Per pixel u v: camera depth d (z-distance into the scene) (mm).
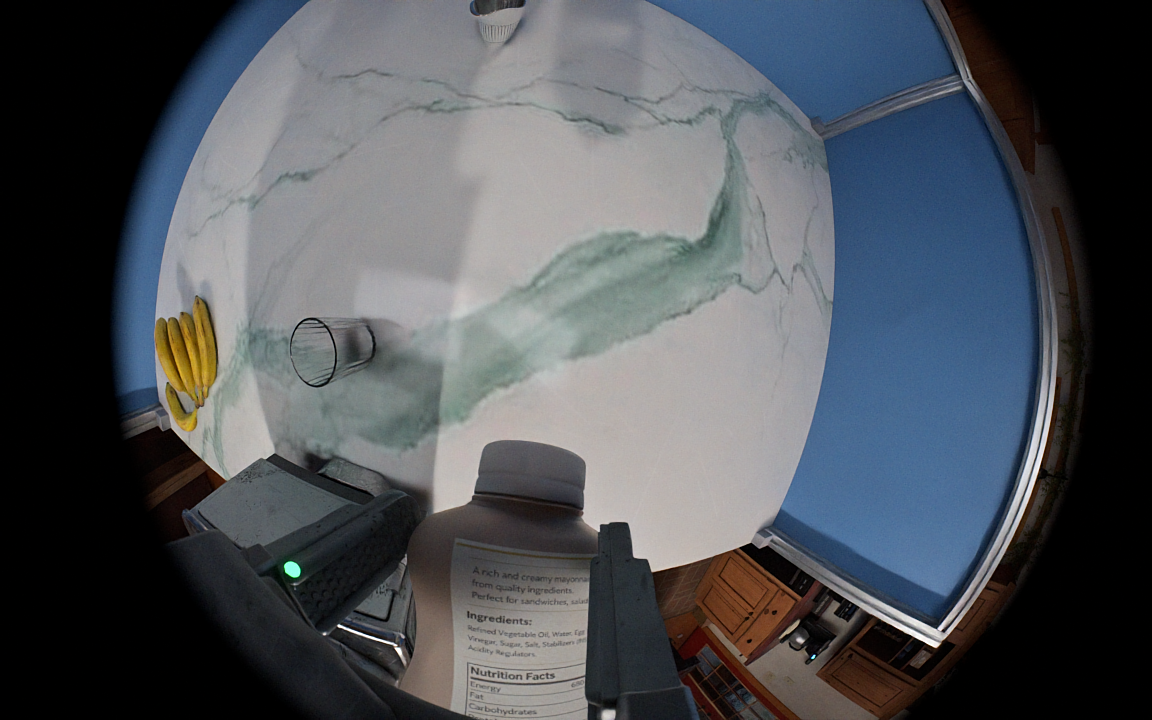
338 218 231
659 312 387
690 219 400
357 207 241
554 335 339
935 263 295
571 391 349
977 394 173
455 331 298
